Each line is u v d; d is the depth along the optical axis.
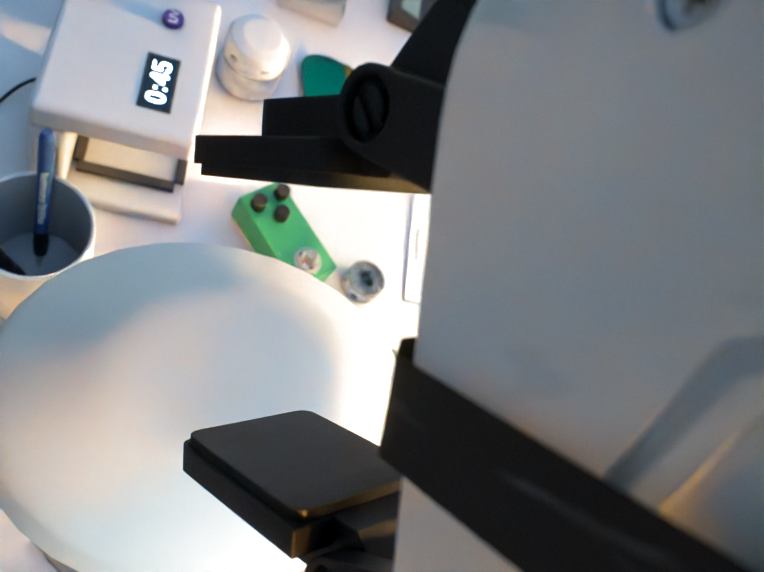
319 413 0.209
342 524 0.106
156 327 0.198
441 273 0.061
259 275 0.226
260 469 0.118
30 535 0.228
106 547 0.199
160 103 0.470
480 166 0.057
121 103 0.458
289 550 0.103
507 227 0.056
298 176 0.099
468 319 0.059
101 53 0.466
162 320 0.200
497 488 0.055
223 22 0.680
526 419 0.055
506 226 0.056
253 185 0.623
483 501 0.056
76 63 0.456
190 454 0.127
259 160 0.104
